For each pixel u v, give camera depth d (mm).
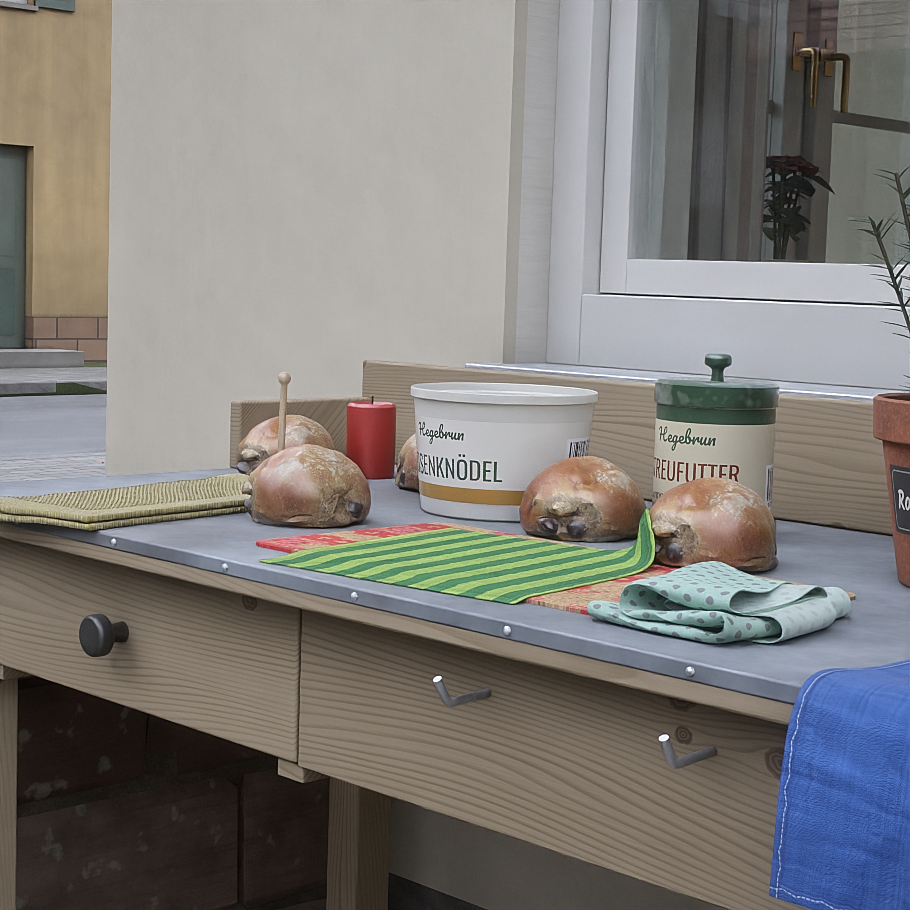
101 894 1884
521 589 1175
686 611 1045
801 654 1016
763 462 1437
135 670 1441
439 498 1541
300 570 1244
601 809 1095
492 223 1995
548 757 1124
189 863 1964
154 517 1449
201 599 1374
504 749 1151
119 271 2510
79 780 1858
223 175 2333
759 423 1429
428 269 2070
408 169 2086
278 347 2270
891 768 884
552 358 2035
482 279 2010
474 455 1513
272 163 2261
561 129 2009
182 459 2425
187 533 1399
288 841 2063
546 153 2012
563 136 2008
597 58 1982
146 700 1432
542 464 1518
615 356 1969
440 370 1894
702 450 1424
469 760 1174
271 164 2263
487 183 1997
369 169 2134
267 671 1320
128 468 2517
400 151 2094
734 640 1030
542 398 1503
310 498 1437
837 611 1115
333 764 1272
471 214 2017
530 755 1135
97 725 1867
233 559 1282
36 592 1541
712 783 1034
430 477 1547
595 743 1096
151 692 1426
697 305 1886
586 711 1100
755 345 1836
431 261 2066
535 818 1135
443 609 1126
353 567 1250
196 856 1971
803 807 917
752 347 1839
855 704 910
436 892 2110
